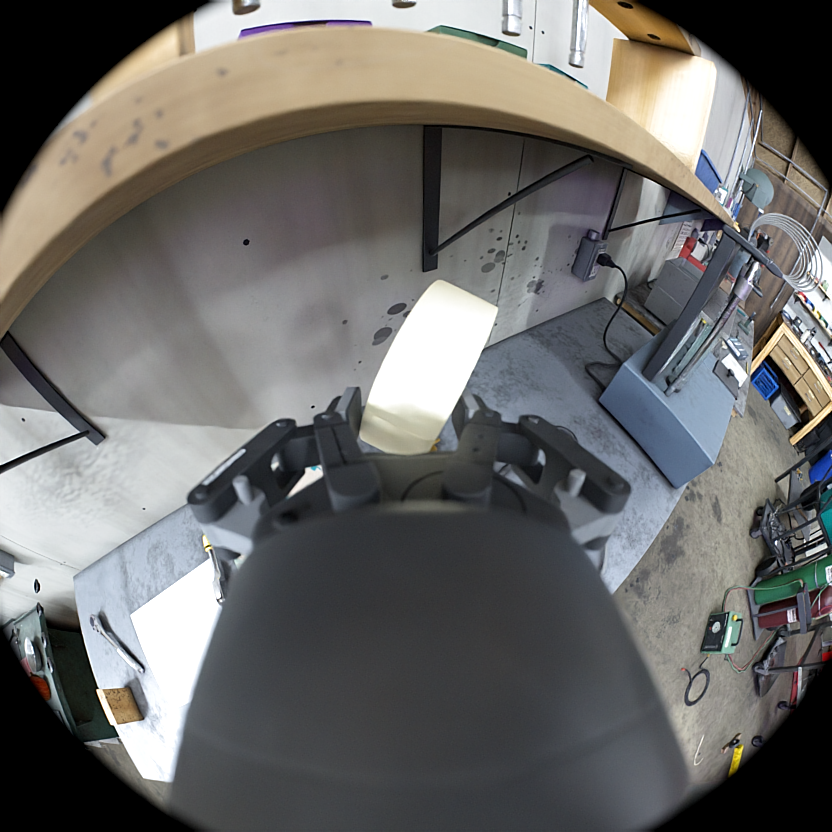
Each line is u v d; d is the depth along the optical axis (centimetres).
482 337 13.3
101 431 23.1
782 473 129.1
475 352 13.1
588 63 15.3
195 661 27.0
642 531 41.3
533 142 28.6
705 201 12.8
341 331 40.5
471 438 9.2
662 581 105.6
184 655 27.0
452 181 30.1
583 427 53.7
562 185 38.1
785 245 93.5
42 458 15.4
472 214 36.1
